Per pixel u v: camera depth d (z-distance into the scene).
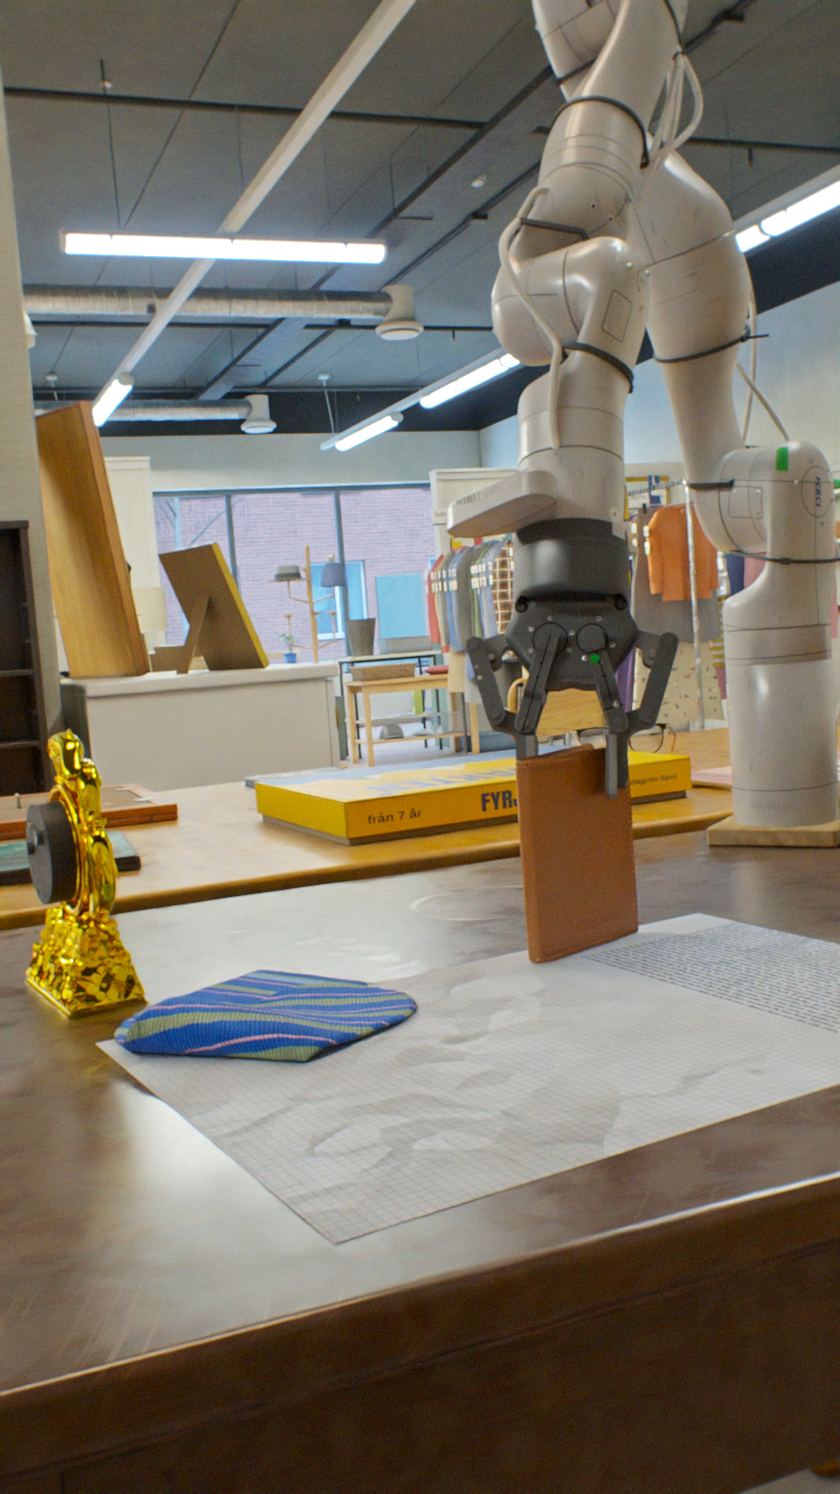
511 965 0.818
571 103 0.946
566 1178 0.500
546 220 0.917
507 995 0.752
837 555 1.187
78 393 12.921
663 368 1.135
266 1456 0.469
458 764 1.525
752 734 1.165
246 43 5.692
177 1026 0.678
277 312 8.175
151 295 7.859
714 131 7.156
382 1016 0.715
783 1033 0.649
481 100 6.498
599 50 1.032
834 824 1.151
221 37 5.625
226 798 1.747
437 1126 0.561
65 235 5.889
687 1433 0.533
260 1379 0.406
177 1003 0.693
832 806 1.168
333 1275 0.437
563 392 0.858
